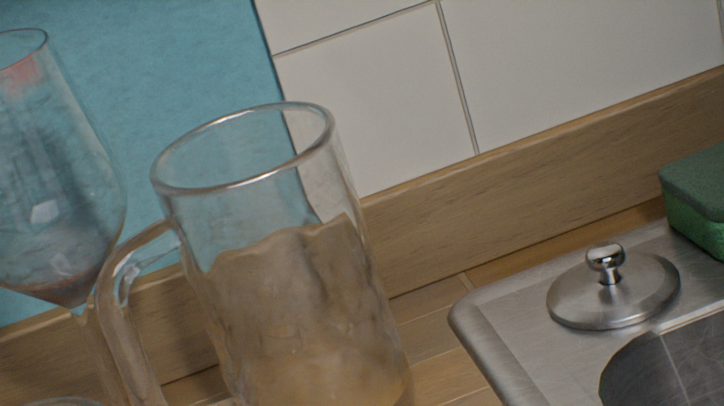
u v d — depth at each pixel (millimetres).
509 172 819
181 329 803
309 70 777
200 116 781
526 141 818
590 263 754
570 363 722
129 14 753
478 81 803
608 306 744
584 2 802
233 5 764
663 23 817
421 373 755
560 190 830
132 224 793
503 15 793
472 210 821
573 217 838
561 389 705
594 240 827
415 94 796
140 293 790
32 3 739
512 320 771
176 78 771
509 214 828
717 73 830
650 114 827
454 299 811
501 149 817
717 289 745
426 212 815
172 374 812
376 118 796
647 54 822
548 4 797
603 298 751
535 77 810
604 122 822
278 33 766
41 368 792
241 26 769
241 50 774
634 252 787
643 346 727
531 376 722
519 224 831
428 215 816
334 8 769
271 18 762
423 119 803
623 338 729
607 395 702
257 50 776
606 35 812
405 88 794
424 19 783
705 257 774
